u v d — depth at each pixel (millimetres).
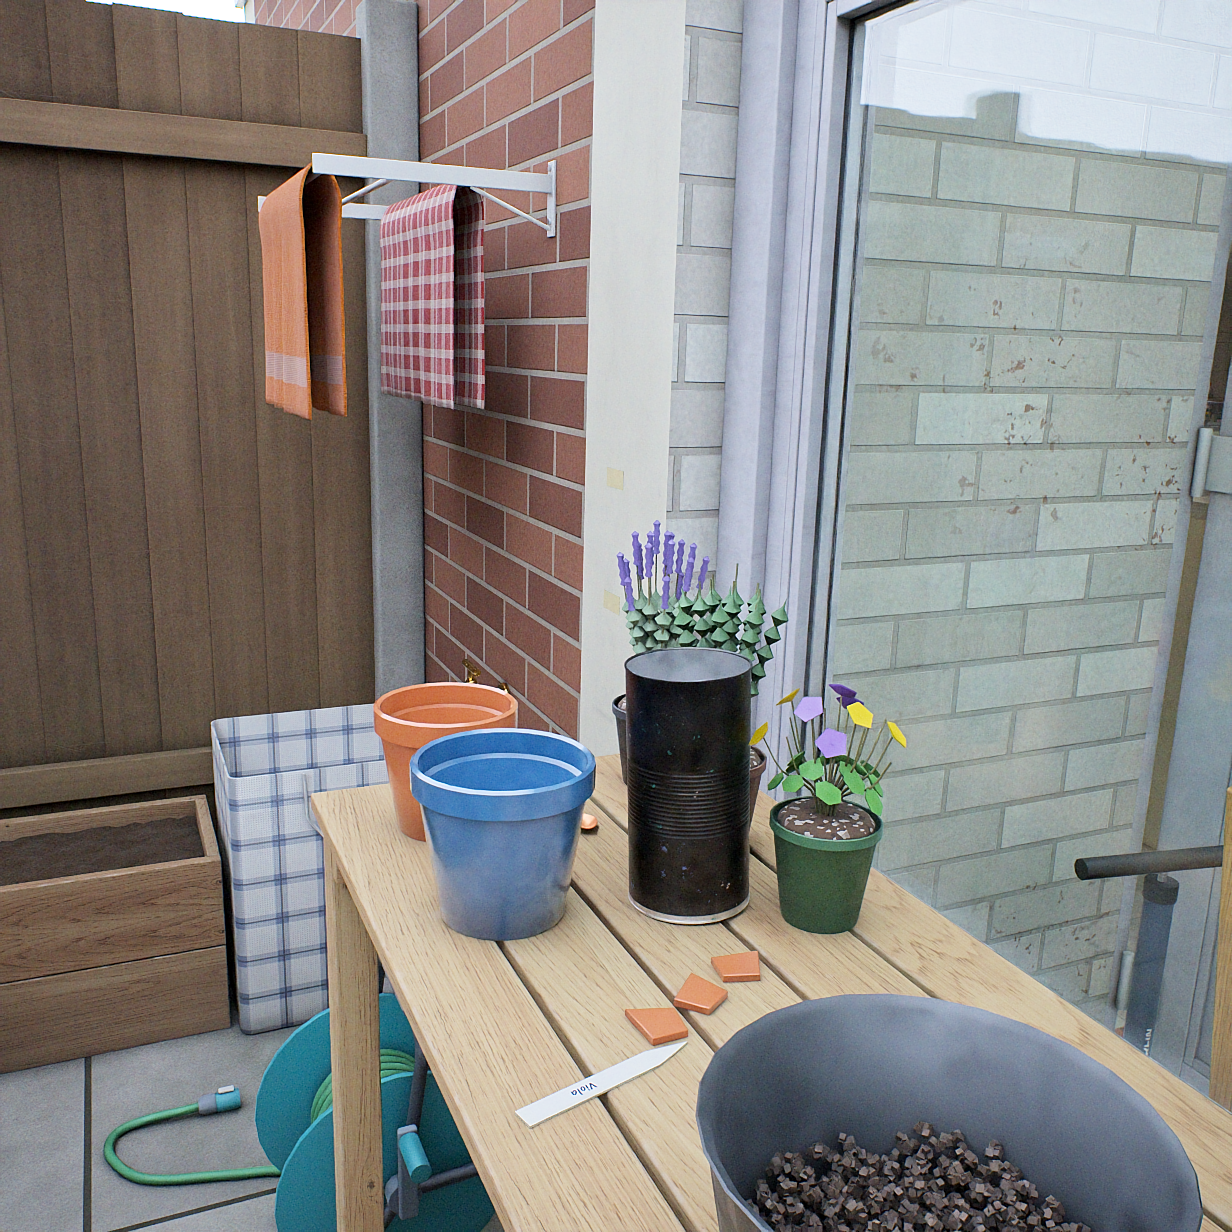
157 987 2031
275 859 2025
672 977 827
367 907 916
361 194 1743
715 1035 759
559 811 840
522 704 1879
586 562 1583
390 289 1946
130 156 2049
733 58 1255
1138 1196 525
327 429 2297
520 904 860
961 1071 611
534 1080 707
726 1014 783
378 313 2239
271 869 2026
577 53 1489
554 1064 724
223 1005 2089
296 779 2007
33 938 1925
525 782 952
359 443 2332
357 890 945
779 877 908
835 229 1188
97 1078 1952
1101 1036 770
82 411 2110
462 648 2181
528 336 1731
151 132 2025
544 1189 617
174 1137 1814
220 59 2074
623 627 1484
